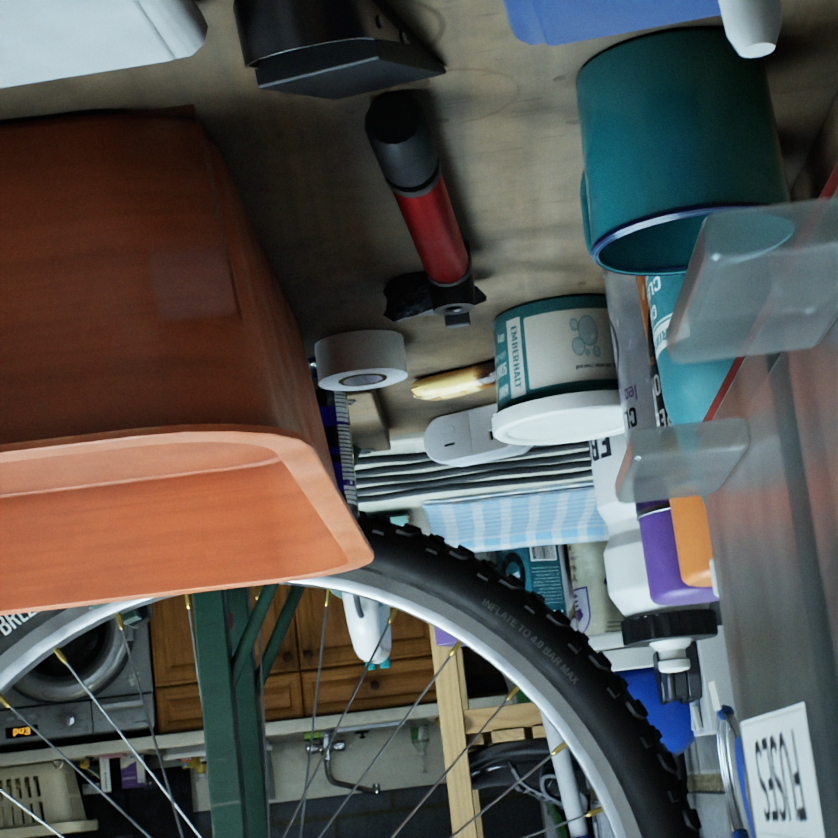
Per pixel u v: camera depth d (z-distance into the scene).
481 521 1.948
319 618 6.162
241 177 0.846
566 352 1.100
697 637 1.195
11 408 0.704
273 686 6.124
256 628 1.246
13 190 0.735
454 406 1.390
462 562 1.295
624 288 1.038
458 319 0.994
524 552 2.143
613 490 1.200
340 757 6.634
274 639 1.365
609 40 0.738
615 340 1.047
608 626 2.126
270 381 0.760
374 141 0.762
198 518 1.139
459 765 2.410
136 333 0.713
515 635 1.280
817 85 0.814
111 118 0.746
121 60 0.652
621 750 1.258
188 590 1.136
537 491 1.807
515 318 1.120
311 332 1.131
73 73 0.658
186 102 0.752
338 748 6.532
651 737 1.267
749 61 0.741
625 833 1.257
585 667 1.272
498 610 1.282
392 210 0.917
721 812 1.809
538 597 1.292
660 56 0.731
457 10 0.694
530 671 1.283
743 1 0.397
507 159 0.863
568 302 1.109
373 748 6.635
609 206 0.736
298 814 6.611
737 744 0.872
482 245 0.993
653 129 0.725
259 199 0.879
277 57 0.667
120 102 0.744
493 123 0.814
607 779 1.265
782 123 0.857
